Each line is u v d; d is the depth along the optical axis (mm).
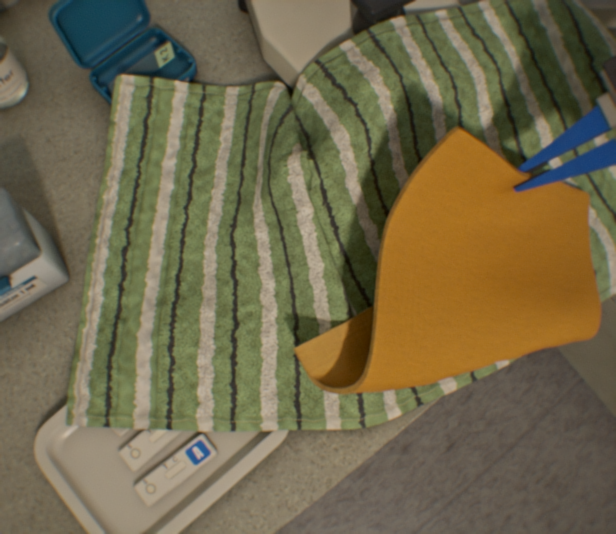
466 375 477
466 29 527
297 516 1269
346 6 541
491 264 468
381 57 493
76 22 525
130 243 511
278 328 477
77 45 541
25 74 557
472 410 1350
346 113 478
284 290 478
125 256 507
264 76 575
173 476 444
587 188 534
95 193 531
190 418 455
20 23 600
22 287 463
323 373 435
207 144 544
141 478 449
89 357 469
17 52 586
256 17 540
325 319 456
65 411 455
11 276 440
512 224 486
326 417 459
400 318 412
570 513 1270
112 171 534
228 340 472
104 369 463
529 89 532
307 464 457
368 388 409
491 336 442
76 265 508
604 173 531
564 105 514
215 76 574
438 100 504
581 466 1305
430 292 432
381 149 489
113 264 505
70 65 579
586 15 512
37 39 592
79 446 455
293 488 450
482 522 1266
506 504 1279
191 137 546
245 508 445
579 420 1341
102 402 455
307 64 517
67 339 486
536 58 529
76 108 562
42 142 549
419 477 1300
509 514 1271
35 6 608
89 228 520
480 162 420
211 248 501
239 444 459
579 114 504
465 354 434
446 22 525
